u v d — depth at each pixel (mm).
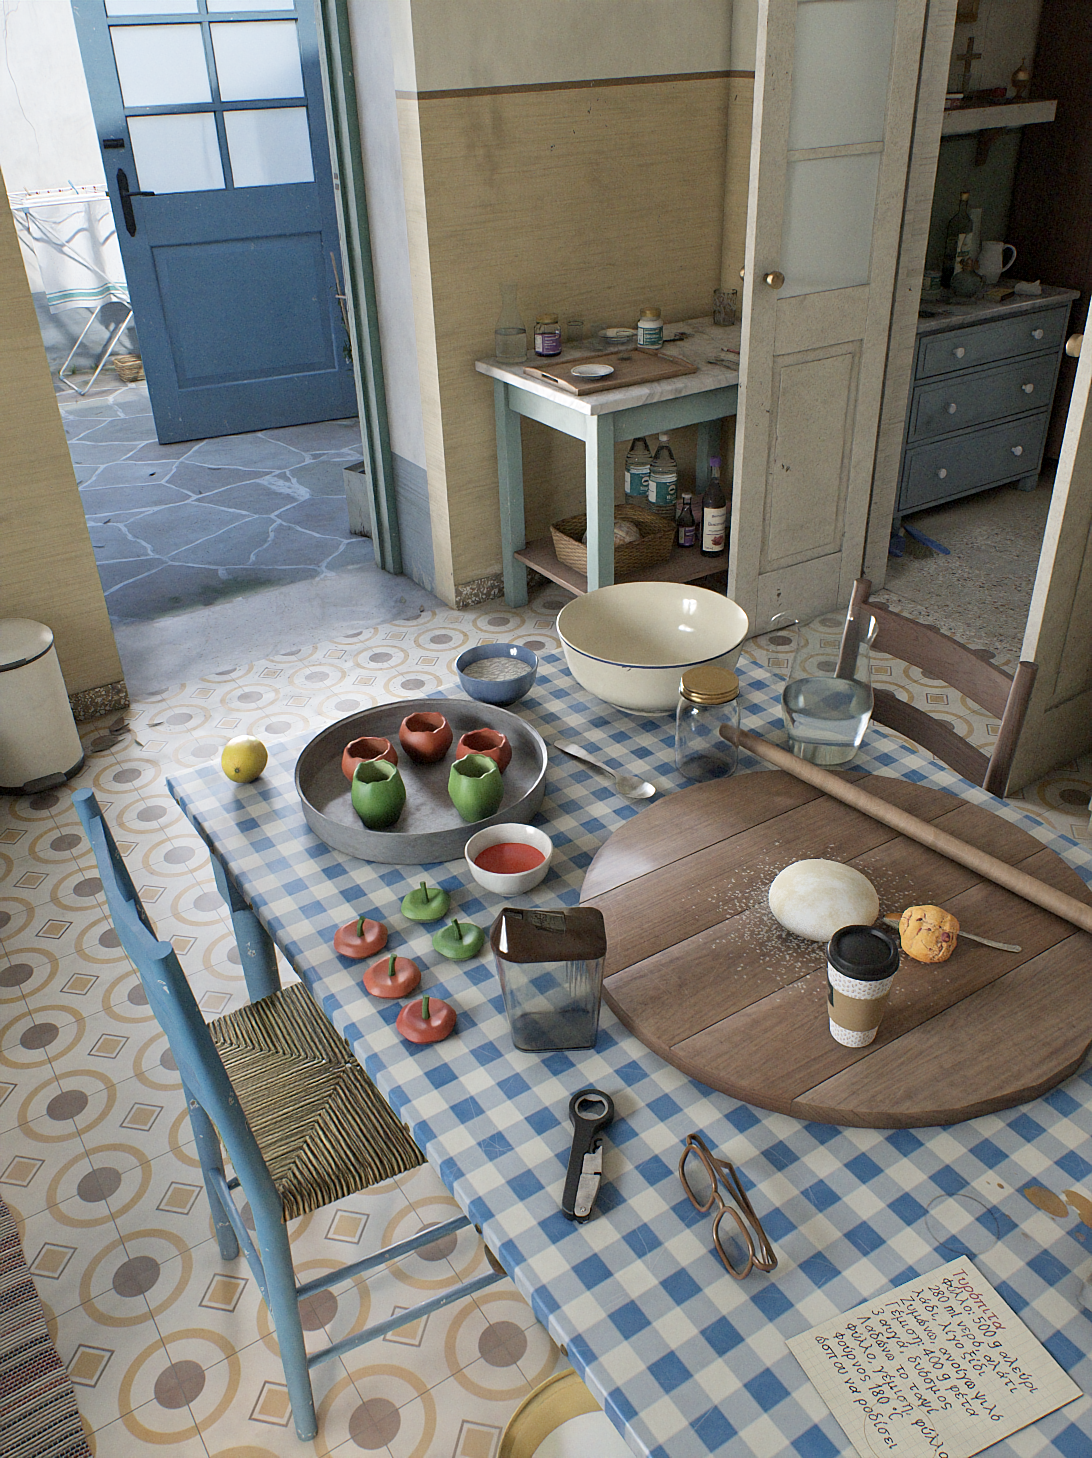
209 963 2422
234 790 1575
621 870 1371
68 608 3129
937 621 3639
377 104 3242
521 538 3698
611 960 1243
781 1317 926
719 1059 1123
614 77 3334
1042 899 1283
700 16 3398
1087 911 1253
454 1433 1612
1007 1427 849
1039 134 4212
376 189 3394
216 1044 1616
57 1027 2281
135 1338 1740
